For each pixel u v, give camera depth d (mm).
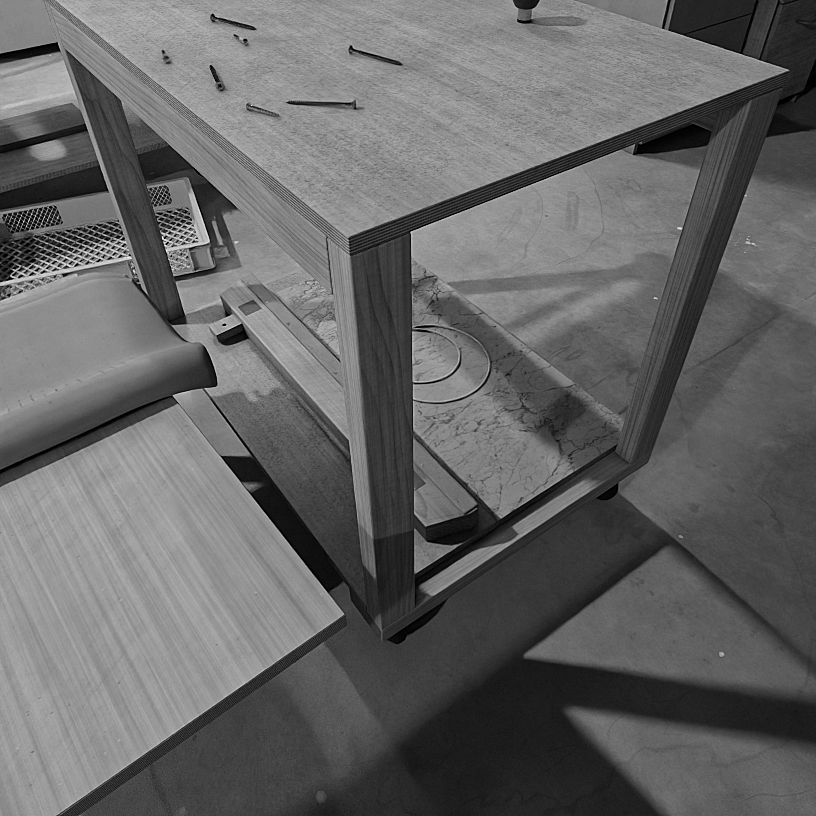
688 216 917
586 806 994
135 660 688
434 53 843
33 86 2942
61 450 886
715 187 867
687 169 2366
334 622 716
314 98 747
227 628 712
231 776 1026
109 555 775
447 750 1049
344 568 1071
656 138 2442
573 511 1202
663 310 1021
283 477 1200
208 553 775
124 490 839
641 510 1360
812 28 2499
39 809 595
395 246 586
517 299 1851
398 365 681
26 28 3112
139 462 871
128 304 1077
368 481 770
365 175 622
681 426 1519
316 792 1010
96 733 639
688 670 1133
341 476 1200
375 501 801
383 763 1037
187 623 716
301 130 690
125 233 1353
